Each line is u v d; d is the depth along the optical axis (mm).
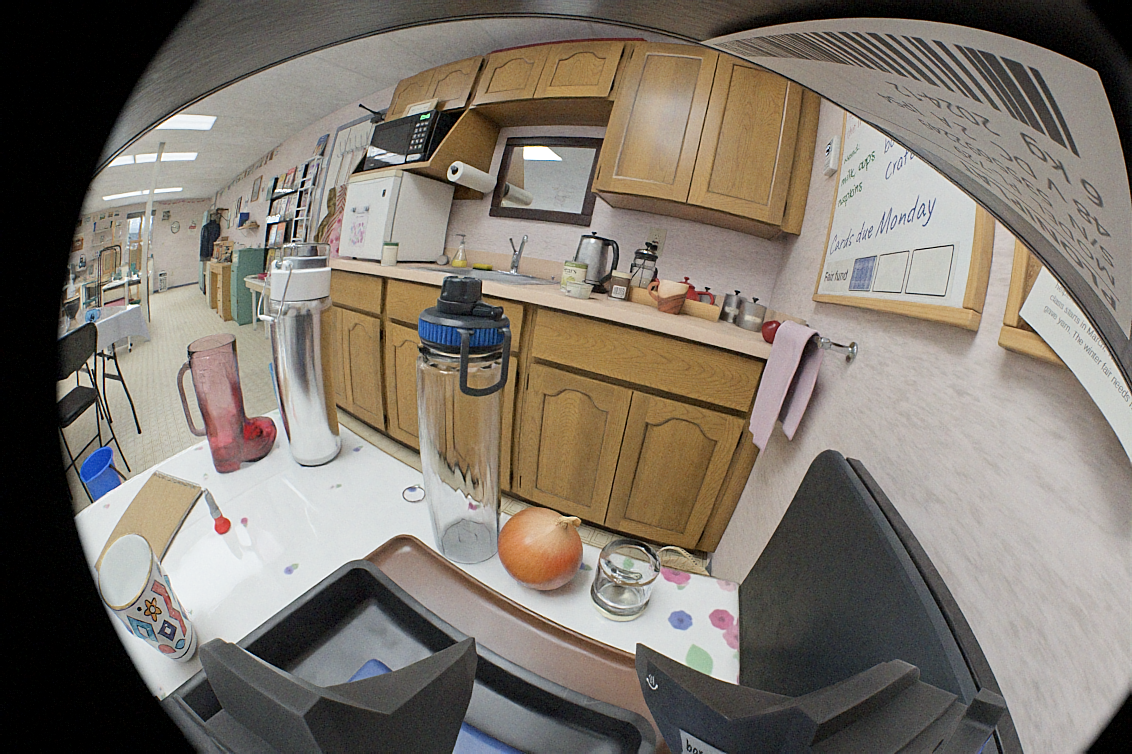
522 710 140
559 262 1572
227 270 1816
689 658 218
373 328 1198
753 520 869
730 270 1458
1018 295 163
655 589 293
